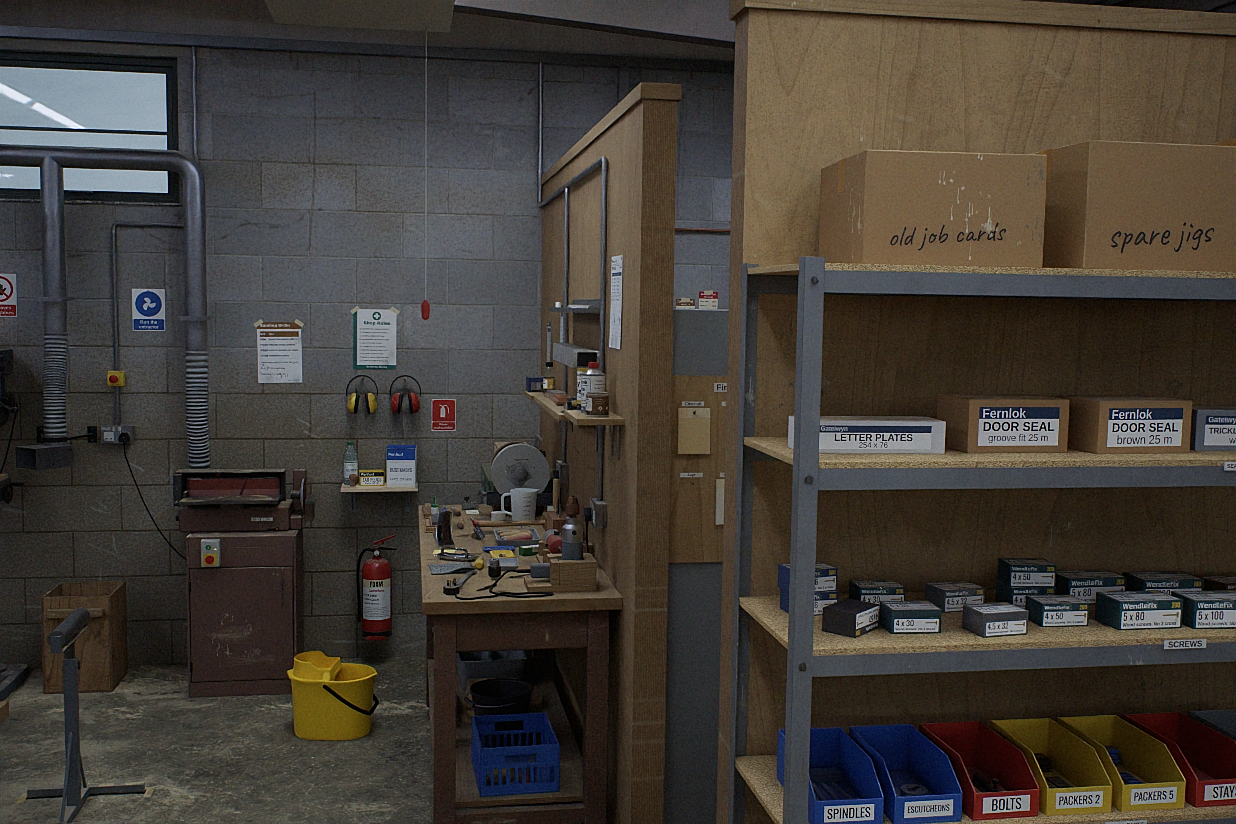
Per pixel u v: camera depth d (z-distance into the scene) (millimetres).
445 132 6031
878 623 2273
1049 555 2620
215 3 5799
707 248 6304
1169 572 2543
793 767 2137
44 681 5549
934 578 2581
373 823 4241
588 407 3823
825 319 2488
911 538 2564
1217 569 2691
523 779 3961
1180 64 2566
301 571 5837
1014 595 2425
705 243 6300
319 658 5195
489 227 6109
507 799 3923
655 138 3500
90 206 5789
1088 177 2179
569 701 5089
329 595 6145
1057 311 2571
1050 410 2275
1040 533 2612
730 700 2538
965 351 2545
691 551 3772
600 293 4115
